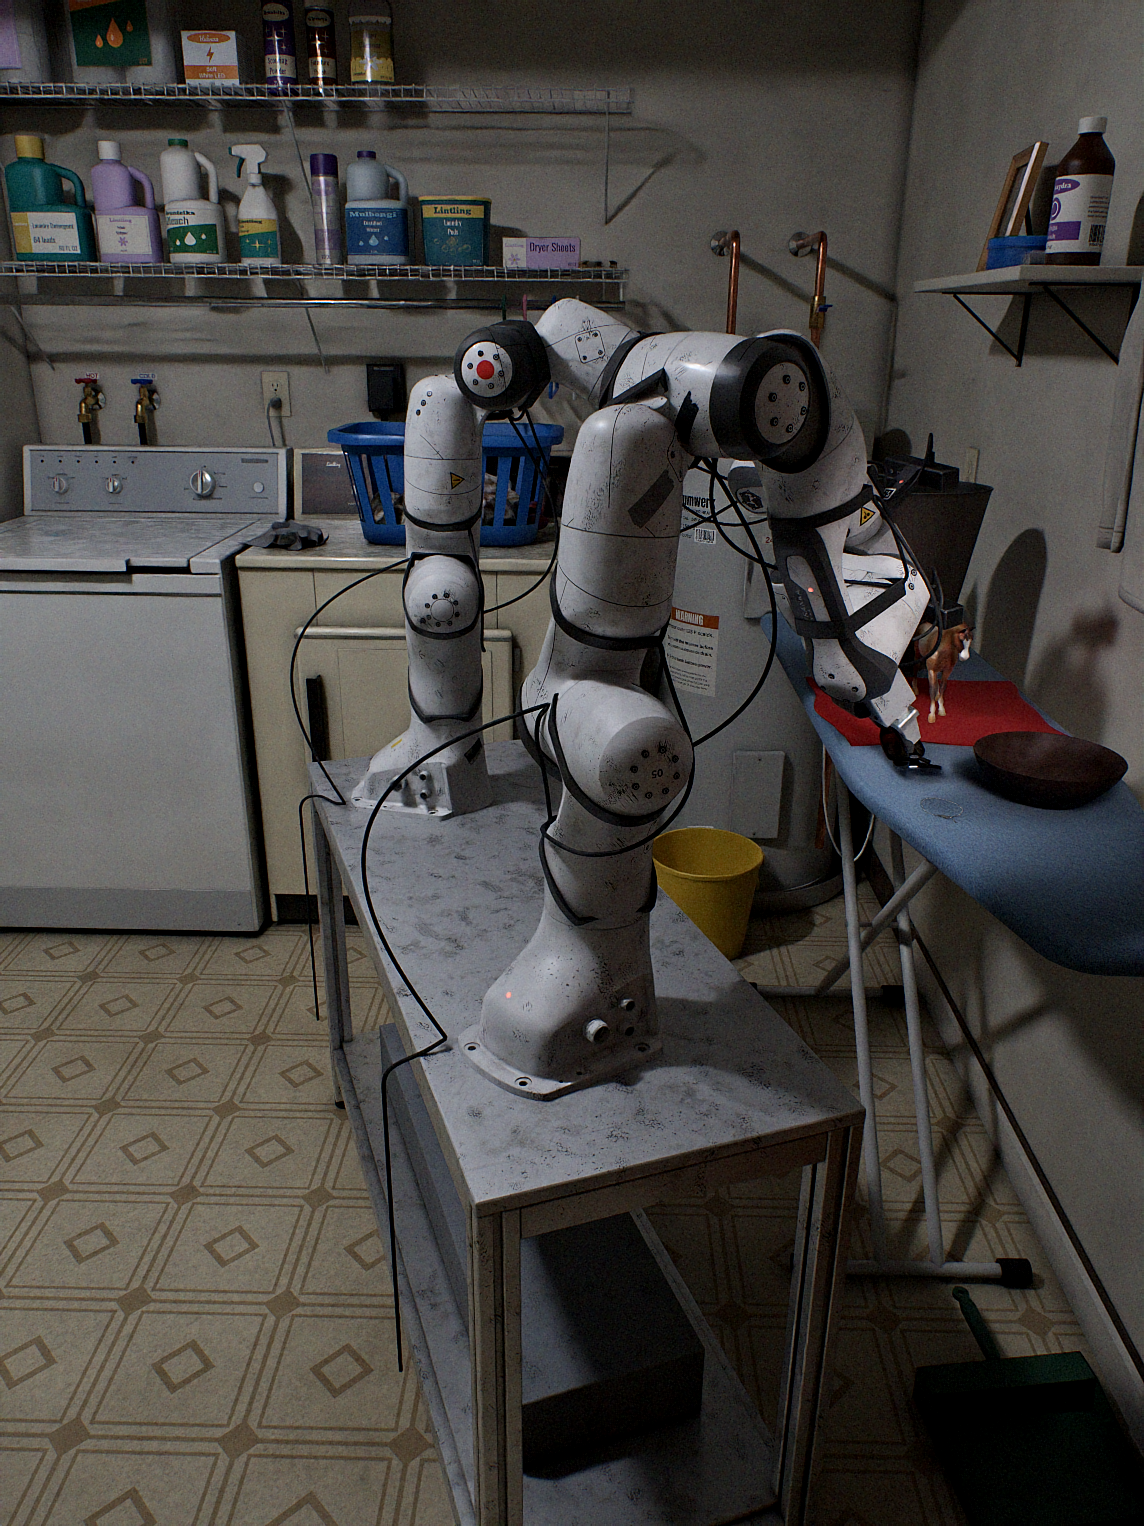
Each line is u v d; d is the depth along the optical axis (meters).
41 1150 2.051
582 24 2.747
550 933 1.158
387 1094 1.974
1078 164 1.507
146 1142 2.074
